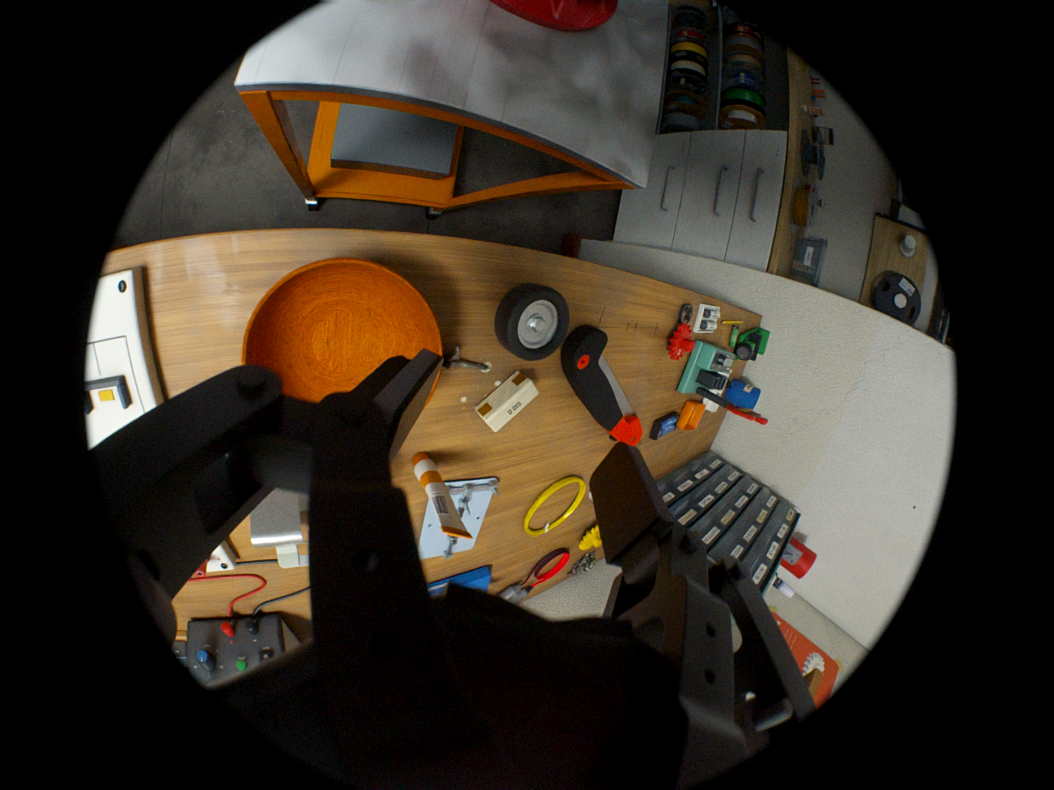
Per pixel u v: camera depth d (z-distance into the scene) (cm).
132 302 9.0
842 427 51.6
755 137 69.8
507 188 51.6
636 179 29.8
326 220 78.5
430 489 23.4
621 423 40.5
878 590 36.4
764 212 76.4
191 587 17.6
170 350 12.6
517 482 37.4
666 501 58.5
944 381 27.3
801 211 68.5
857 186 62.7
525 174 106.1
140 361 10.5
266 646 20.4
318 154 54.0
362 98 15.7
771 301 64.9
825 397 55.3
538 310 23.5
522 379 28.2
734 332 55.2
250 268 14.3
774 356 66.3
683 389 49.1
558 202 119.2
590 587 63.3
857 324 46.4
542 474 39.5
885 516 39.6
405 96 15.9
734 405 46.8
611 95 23.2
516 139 24.2
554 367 32.3
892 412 40.1
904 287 53.2
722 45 65.7
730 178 83.0
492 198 56.9
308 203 67.0
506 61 17.4
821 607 50.0
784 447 65.2
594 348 30.6
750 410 45.1
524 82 19.1
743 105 73.7
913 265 50.6
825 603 49.3
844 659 33.7
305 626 28.4
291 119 56.6
